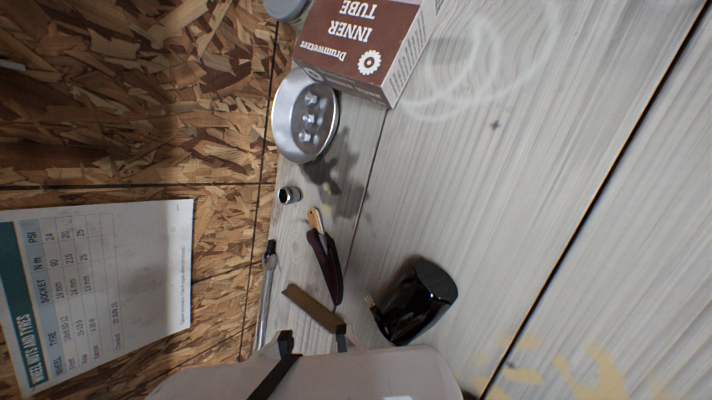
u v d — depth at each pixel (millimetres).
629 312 184
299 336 408
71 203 281
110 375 385
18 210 250
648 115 170
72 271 300
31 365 303
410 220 296
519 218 224
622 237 183
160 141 326
